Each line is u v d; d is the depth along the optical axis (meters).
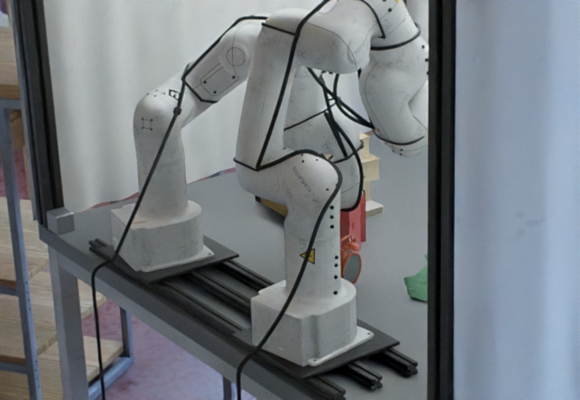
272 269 2.341
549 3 1.538
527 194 1.607
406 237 2.454
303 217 1.926
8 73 3.311
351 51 1.886
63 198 2.548
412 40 1.976
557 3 1.546
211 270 2.346
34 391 3.523
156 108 2.233
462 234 1.578
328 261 1.958
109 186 2.662
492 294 1.624
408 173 2.765
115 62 2.589
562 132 1.616
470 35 1.498
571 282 1.717
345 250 2.245
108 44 2.570
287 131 2.166
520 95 1.556
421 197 2.637
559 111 1.600
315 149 2.169
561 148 1.623
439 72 1.535
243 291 2.261
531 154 1.592
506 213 1.598
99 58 2.572
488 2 1.494
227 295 2.205
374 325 2.128
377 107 2.011
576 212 1.684
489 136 1.550
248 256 2.397
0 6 5.060
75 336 2.638
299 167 1.922
